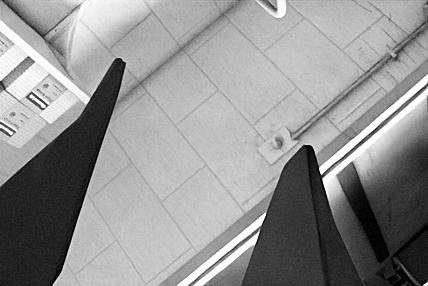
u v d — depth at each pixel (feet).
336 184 13.801
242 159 6.890
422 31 6.657
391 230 19.222
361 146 6.622
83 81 7.190
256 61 7.285
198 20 7.553
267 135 6.886
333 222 0.544
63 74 5.780
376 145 13.550
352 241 17.588
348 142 6.487
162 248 6.846
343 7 7.131
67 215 0.406
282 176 0.619
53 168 0.424
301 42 7.161
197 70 7.538
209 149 7.084
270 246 0.590
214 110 7.247
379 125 6.625
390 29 6.809
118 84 0.517
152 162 7.293
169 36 7.471
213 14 7.625
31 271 0.366
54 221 0.397
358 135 6.491
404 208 18.337
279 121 6.895
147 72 7.712
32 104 5.974
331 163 6.599
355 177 13.965
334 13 7.145
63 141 0.444
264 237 0.606
